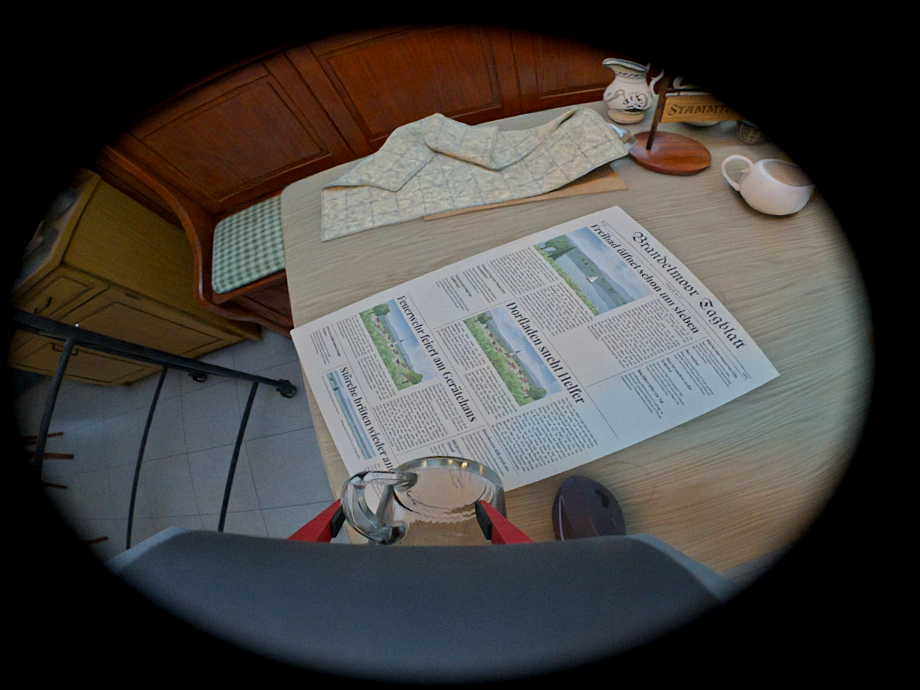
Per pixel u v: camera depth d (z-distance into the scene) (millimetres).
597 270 365
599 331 343
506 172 446
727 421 295
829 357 283
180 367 1265
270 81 647
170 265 1011
